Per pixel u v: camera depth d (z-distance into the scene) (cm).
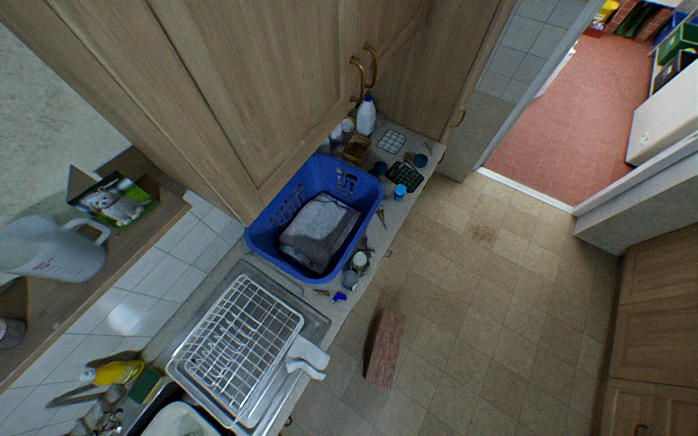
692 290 143.0
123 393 96.4
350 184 134.0
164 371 99.4
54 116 50.0
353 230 125.6
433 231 223.6
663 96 250.0
